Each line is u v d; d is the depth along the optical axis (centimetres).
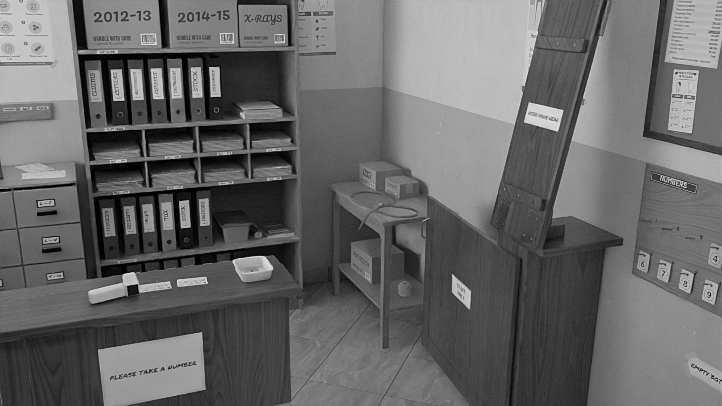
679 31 224.7
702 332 230.2
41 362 195.6
